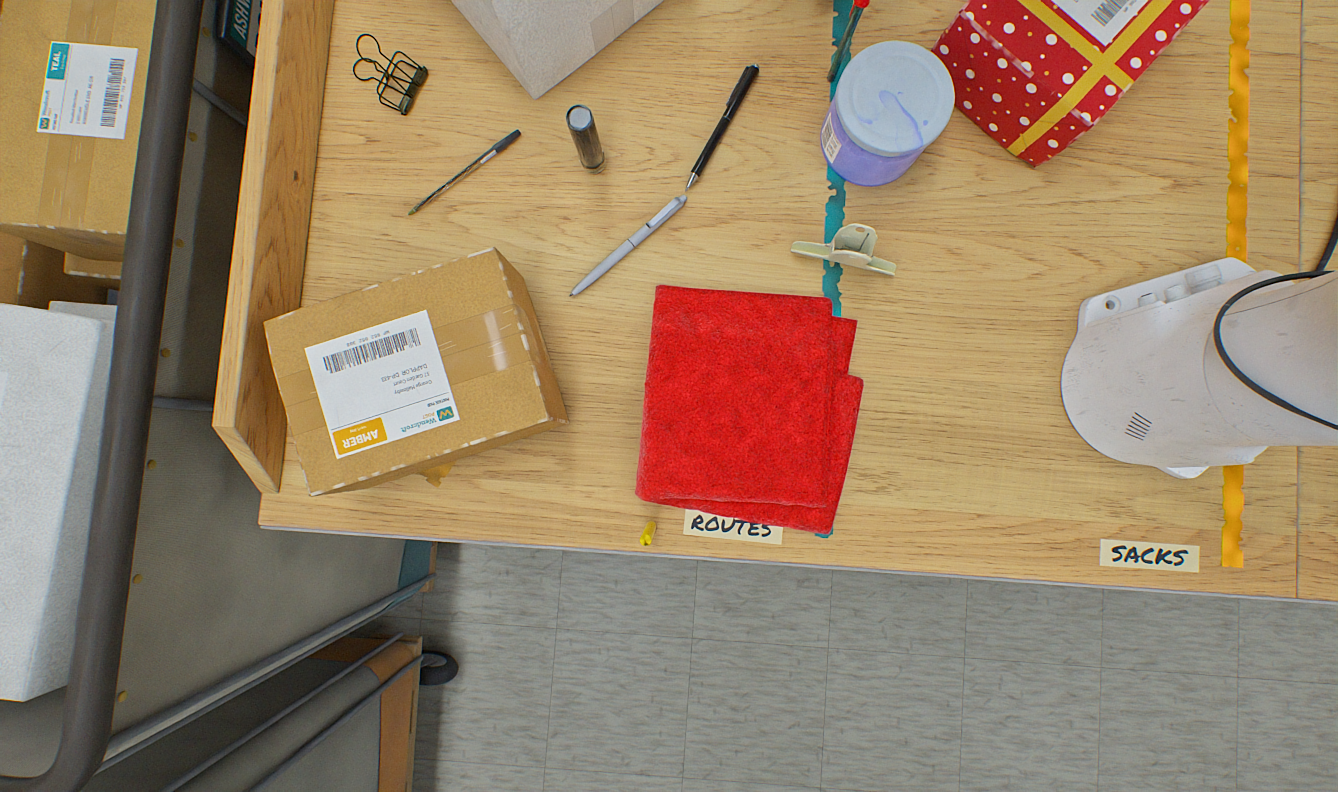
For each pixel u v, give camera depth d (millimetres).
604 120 601
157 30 544
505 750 1395
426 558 1207
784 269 591
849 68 524
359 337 496
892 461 580
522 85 597
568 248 593
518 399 493
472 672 1406
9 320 586
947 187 596
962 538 575
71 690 508
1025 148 578
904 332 587
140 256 532
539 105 602
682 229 594
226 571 665
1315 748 1395
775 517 567
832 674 1406
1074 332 587
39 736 610
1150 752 1395
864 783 1391
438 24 607
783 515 567
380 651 1153
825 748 1396
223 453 651
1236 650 1409
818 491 559
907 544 575
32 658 568
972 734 1397
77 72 663
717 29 607
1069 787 1390
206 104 600
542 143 599
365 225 594
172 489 590
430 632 1412
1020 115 550
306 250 593
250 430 533
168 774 714
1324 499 577
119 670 549
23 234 690
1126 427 533
